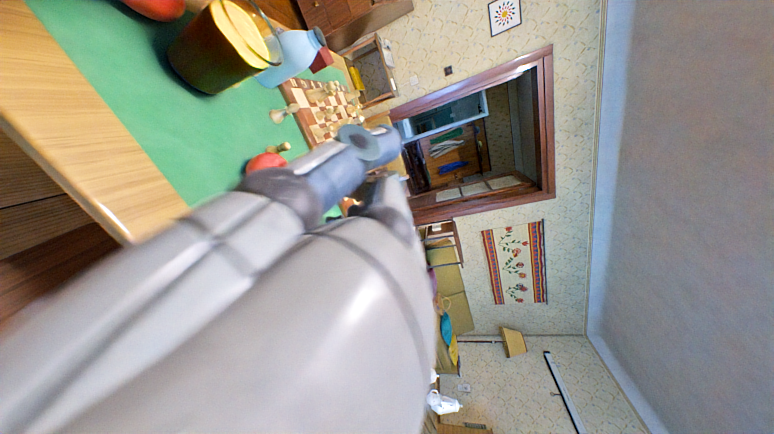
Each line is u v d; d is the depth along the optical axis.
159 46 0.254
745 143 1.213
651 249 1.996
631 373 2.706
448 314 3.139
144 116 0.227
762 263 1.255
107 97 0.205
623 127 2.002
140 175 0.215
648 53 1.629
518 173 3.141
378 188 0.071
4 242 0.493
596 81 1.947
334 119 0.609
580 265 2.836
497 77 2.086
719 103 1.286
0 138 0.515
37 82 0.170
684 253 1.698
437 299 2.605
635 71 1.764
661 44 1.527
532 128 4.012
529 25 1.868
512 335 3.307
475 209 2.767
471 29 1.962
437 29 2.014
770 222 1.185
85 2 0.204
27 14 0.173
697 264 1.619
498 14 1.871
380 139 0.078
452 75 2.158
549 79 1.994
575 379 2.953
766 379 1.359
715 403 1.720
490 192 2.846
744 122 1.198
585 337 3.349
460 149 5.052
